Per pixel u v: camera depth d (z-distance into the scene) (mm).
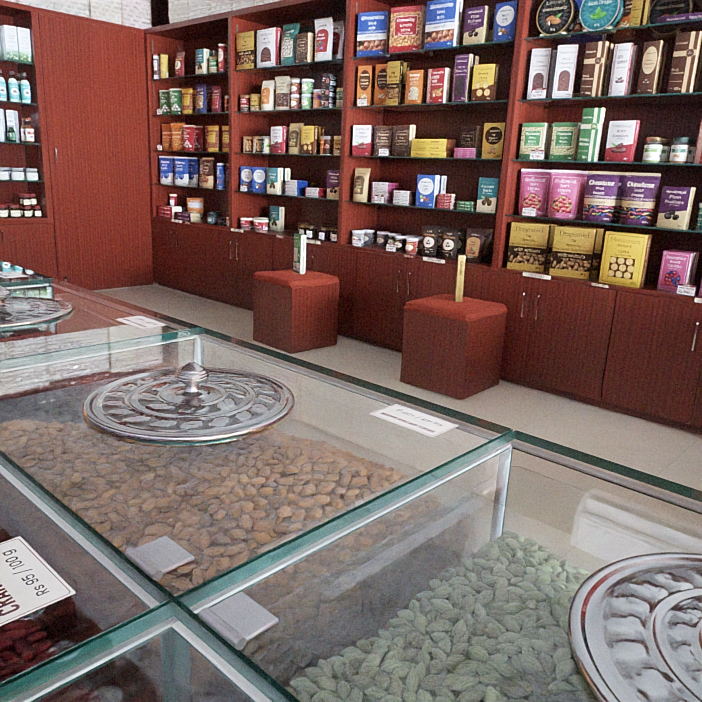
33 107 5095
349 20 3982
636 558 324
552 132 3383
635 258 3088
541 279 3400
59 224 5342
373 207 4502
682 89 2825
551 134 3380
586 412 3262
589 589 297
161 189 5896
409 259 3973
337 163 4727
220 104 5061
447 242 3805
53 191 5250
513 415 3173
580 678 304
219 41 5403
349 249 4301
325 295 4117
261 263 4951
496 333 3471
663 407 3082
